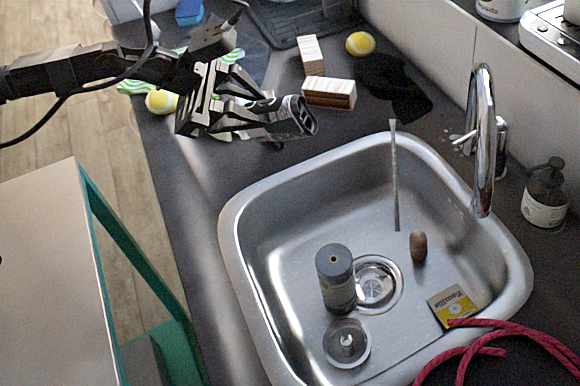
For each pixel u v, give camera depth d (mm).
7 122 2305
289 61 1224
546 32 785
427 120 1040
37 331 710
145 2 568
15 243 825
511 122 821
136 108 1114
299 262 962
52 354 684
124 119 2282
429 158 957
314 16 1346
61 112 2341
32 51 2754
